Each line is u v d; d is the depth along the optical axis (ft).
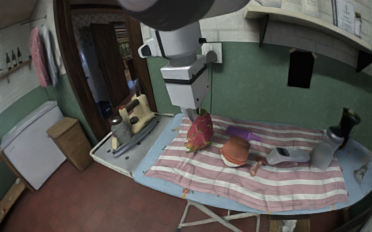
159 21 0.272
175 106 2.559
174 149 1.334
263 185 0.855
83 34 6.383
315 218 1.853
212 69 1.786
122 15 8.974
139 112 1.728
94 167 4.675
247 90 1.887
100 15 7.052
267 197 0.764
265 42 1.409
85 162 4.590
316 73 1.267
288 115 1.804
